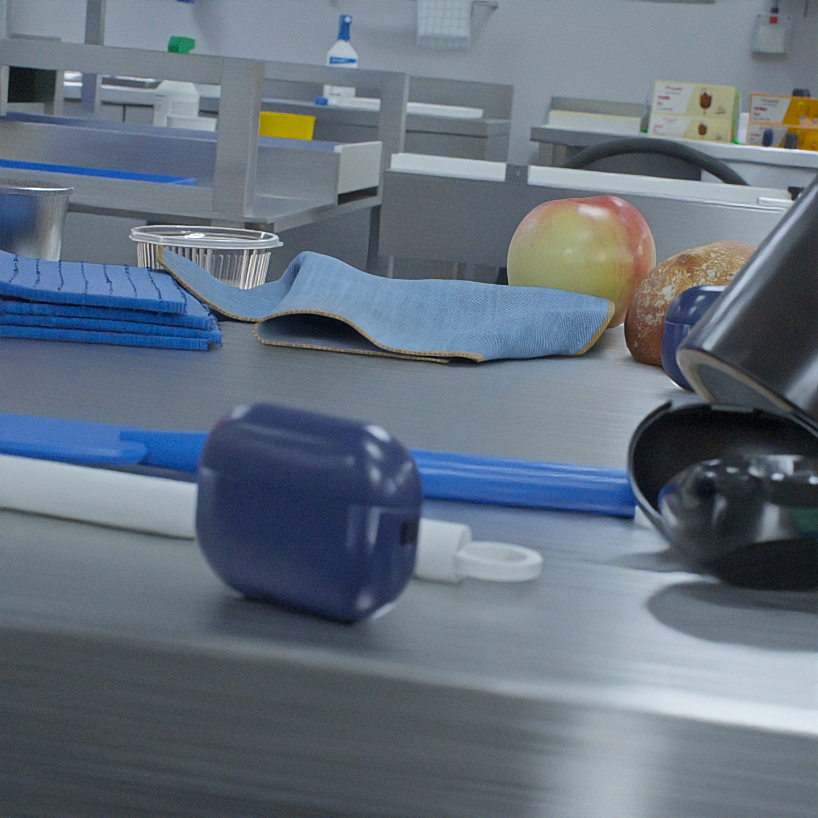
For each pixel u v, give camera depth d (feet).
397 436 2.470
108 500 1.859
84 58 9.529
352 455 1.575
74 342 3.001
